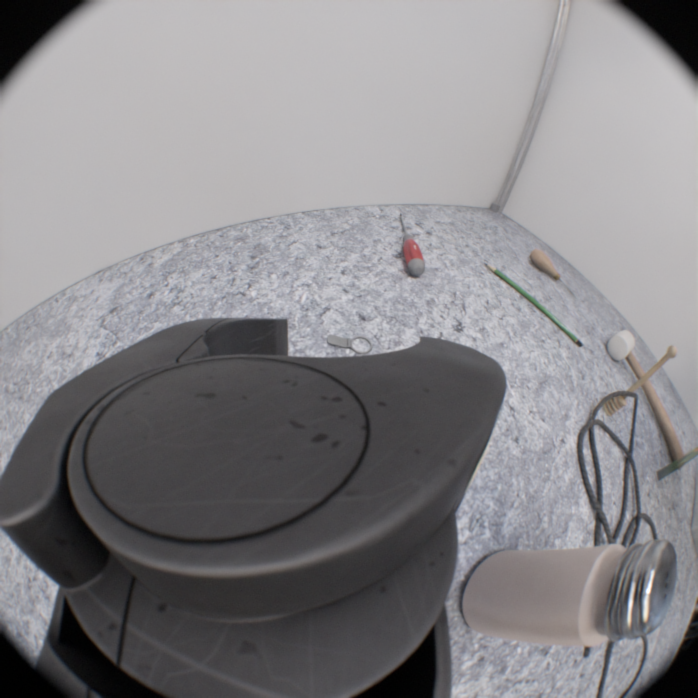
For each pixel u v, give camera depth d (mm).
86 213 160
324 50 160
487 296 277
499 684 53
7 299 124
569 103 249
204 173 224
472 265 318
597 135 246
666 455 169
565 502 138
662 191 182
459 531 126
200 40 92
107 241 202
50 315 166
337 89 212
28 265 132
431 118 295
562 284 364
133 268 226
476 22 139
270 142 237
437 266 296
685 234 173
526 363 221
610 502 136
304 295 228
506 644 75
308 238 292
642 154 180
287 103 204
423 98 260
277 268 248
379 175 351
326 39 147
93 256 199
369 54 179
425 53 191
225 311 204
